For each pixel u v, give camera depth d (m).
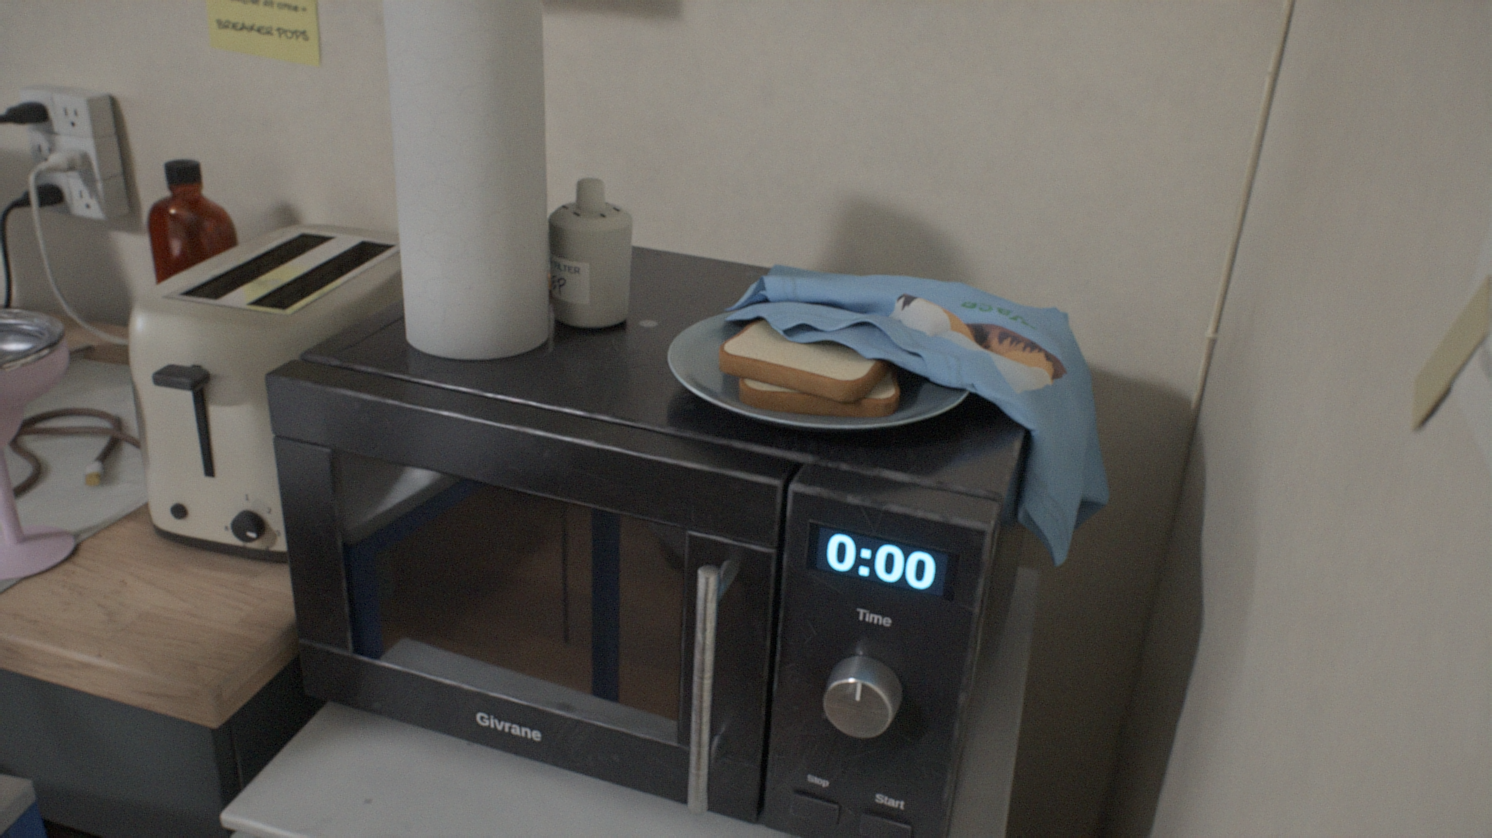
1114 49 0.966
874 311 0.819
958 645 0.666
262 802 0.784
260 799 0.786
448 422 0.720
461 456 0.727
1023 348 0.801
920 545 0.648
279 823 0.768
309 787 0.798
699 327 0.804
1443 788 0.313
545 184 0.780
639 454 0.685
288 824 0.768
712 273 0.962
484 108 0.718
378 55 1.162
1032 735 1.245
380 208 1.229
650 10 1.065
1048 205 1.029
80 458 1.062
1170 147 0.982
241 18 1.189
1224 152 0.971
